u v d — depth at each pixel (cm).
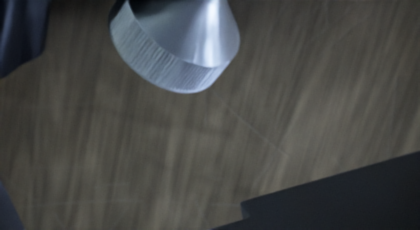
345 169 31.2
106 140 31.7
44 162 32.4
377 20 28.4
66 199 33.1
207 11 26.2
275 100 30.2
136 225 33.4
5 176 32.9
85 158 32.2
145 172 32.2
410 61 29.0
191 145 31.4
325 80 29.6
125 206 33.0
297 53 29.3
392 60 29.0
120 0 26.7
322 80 29.6
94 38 29.8
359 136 30.5
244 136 31.0
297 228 8.9
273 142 31.0
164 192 32.5
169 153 31.7
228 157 31.5
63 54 30.2
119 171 32.3
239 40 27.6
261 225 9.1
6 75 27.8
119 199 32.9
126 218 33.3
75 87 30.8
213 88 30.2
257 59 29.5
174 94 30.5
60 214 33.5
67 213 33.4
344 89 29.7
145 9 26.1
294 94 30.0
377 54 29.0
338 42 28.9
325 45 29.0
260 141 31.0
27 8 27.0
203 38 26.2
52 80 30.7
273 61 29.5
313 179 31.5
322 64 29.3
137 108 30.9
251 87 30.0
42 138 31.9
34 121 31.6
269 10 28.6
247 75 29.8
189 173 32.0
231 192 32.2
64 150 32.1
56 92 31.0
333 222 8.9
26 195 33.2
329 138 30.7
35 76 30.7
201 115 30.8
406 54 28.9
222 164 31.7
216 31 26.4
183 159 31.7
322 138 30.7
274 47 29.2
